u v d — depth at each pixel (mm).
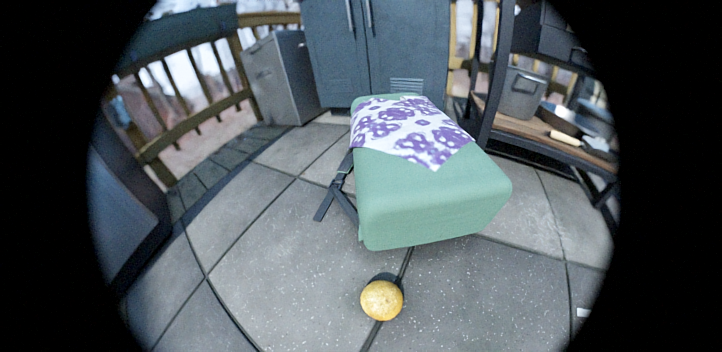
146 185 417
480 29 436
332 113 961
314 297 277
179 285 282
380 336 212
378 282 262
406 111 368
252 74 780
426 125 307
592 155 207
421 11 360
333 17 494
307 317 248
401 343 198
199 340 188
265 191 531
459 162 226
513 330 155
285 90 761
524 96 326
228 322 231
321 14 498
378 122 346
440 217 228
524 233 280
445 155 236
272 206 473
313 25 549
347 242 360
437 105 578
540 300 168
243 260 345
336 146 678
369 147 290
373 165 256
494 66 265
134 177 334
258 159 715
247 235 402
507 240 283
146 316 188
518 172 425
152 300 230
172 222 477
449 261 288
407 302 249
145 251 313
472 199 201
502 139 364
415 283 272
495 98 308
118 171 232
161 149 593
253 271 323
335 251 347
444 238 288
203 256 355
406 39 457
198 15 380
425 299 246
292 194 501
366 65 603
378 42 510
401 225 236
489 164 218
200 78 688
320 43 607
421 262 300
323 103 856
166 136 602
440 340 187
